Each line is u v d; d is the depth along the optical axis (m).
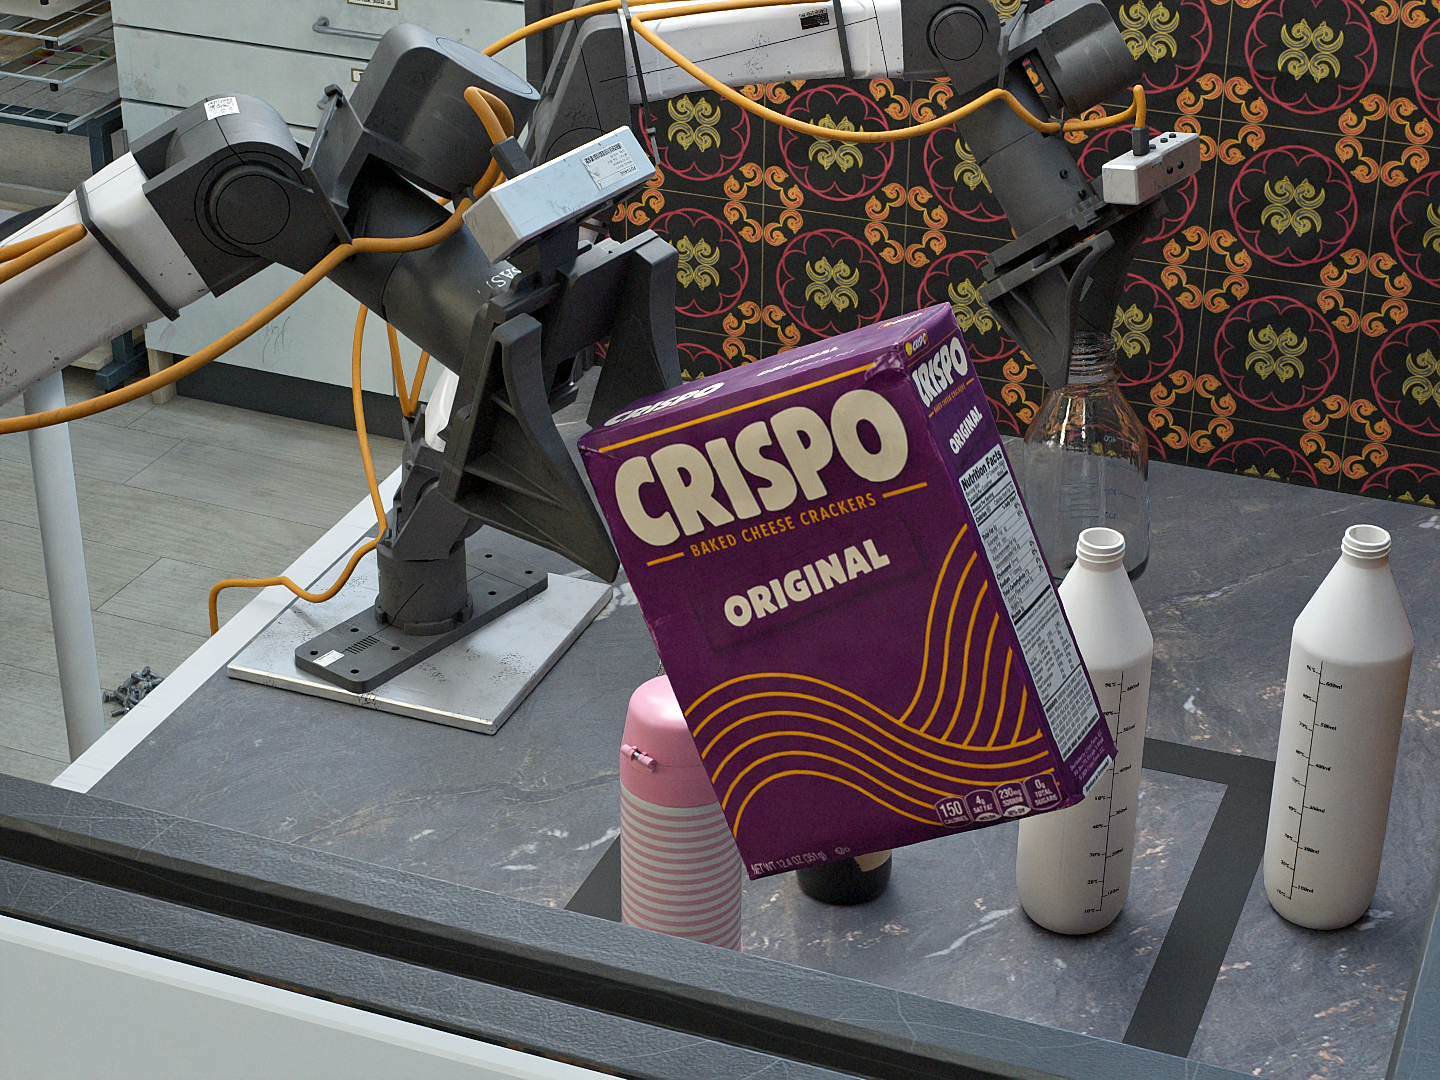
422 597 1.851
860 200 2.152
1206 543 2.036
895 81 2.095
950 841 1.681
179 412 4.122
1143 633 1.507
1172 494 2.108
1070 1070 0.441
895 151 2.122
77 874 0.502
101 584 3.638
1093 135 2.055
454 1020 0.451
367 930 0.481
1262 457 2.125
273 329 3.966
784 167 2.164
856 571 1.095
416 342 1.176
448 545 1.822
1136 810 1.568
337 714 1.809
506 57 3.603
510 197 1.081
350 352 3.928
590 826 1.693
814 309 2.213
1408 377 2.050
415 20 3.633
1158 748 1.778
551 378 1.169
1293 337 2.069
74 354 1.152
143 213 1.123
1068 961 1.572
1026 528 1.114
